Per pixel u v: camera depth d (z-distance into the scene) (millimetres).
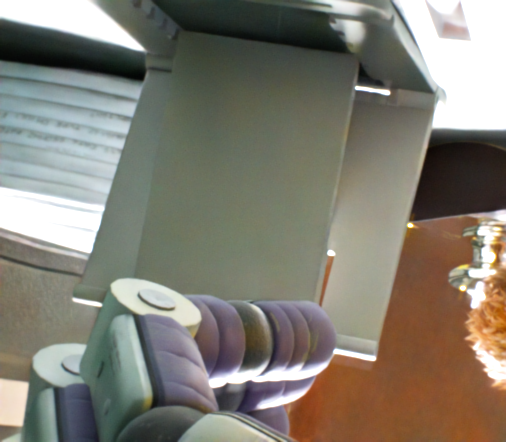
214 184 451
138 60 531
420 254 621
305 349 233
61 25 499
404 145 463
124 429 185
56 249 881
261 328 226
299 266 442
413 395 735
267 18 431
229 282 448
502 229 561
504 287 518
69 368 226
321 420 700
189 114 455
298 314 234
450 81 373
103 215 475
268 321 229
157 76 490
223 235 449
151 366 193
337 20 396
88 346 215
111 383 196
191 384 191
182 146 455
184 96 456
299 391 254
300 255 443
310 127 445
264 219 446
